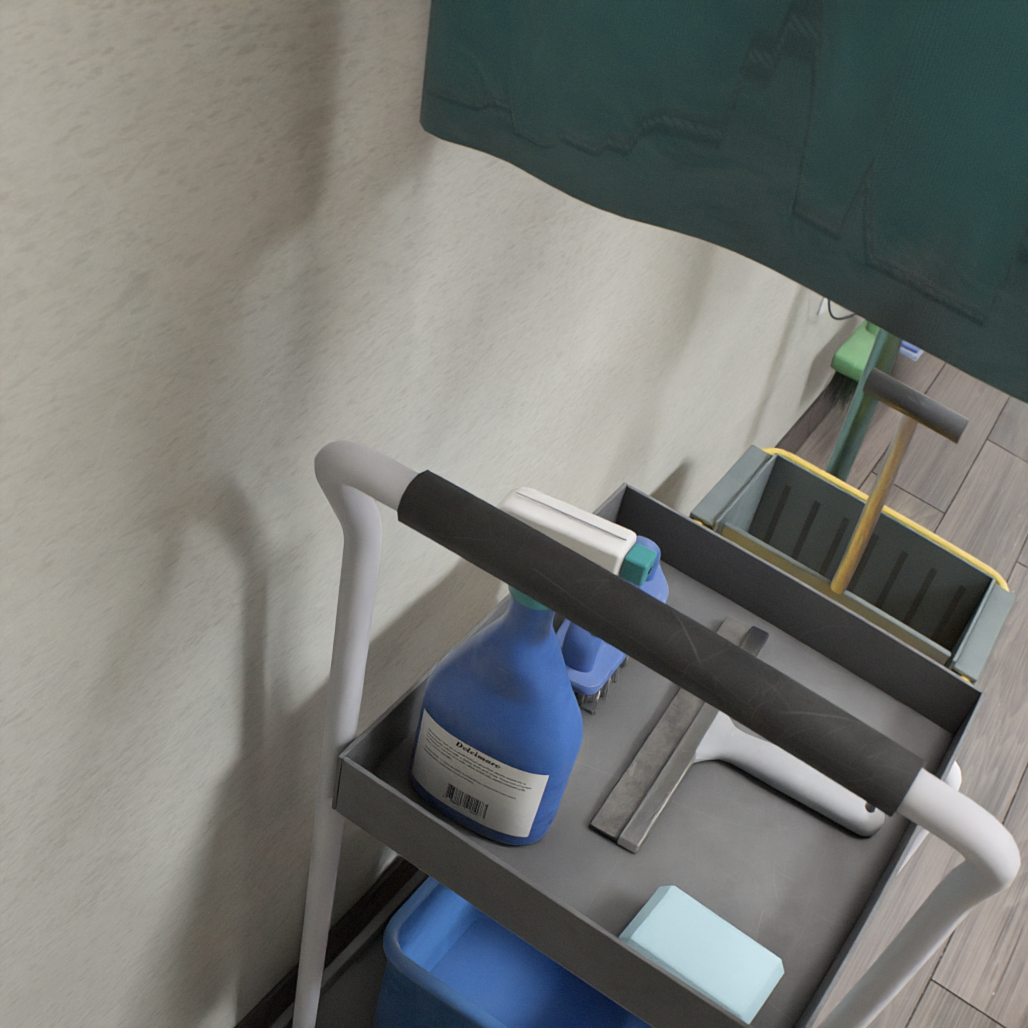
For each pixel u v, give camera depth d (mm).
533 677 736
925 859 1531
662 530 1022
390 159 639
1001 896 1495
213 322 598
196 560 707
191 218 541
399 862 1379
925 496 2038
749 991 740
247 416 669
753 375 1561
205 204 543
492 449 970
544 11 450
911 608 1382
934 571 1331
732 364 1442
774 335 1548
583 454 1158
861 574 1406
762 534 1473
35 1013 851
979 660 1203
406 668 1077
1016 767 1643
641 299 1065
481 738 779
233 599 766
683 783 888
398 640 1026
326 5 525
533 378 961
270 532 758
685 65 425
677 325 1188
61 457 562
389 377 772
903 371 2303
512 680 743
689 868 839
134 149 487
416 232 702
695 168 454
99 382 555
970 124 366
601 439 1178
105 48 441
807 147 420
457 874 809
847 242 431
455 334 813
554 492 1147
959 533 1980
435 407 848
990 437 2184
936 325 423
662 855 846
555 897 757
